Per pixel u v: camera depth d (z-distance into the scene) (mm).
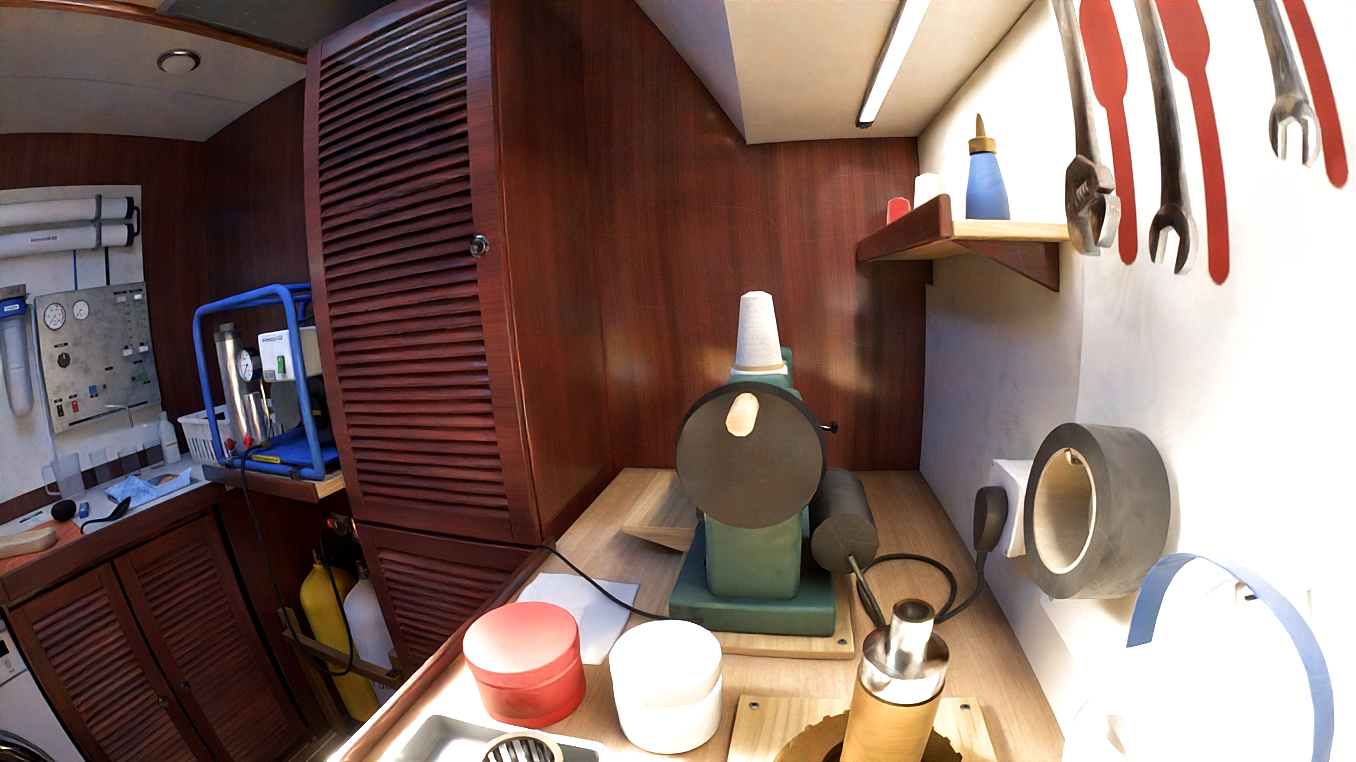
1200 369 180
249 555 1081
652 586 625
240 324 1363
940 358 774
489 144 636
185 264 1285
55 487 806
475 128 636
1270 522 118
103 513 767
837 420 944
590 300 969
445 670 469
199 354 907
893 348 887
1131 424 252
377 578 893
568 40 837
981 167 375
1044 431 409
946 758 270
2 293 605
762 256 915
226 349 929
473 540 805
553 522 804
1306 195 83
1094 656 261
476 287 693
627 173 944
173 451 1187
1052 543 282
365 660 1096
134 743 604
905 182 814
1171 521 201
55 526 655
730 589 506
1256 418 134
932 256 682
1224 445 159
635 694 353
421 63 636
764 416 428
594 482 978
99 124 805
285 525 1213
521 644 412
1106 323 280
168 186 1167
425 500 815
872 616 508
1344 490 71
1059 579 248
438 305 720
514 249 694
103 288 941
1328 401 84
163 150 1115
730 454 443
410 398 765
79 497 851
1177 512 196
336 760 310
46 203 687
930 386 841
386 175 701
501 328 691
